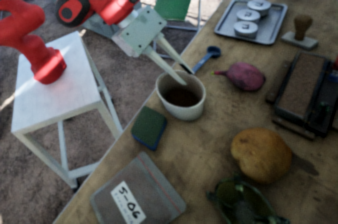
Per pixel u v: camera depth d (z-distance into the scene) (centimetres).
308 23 52.0
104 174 52.0
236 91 54.2
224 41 67.2
